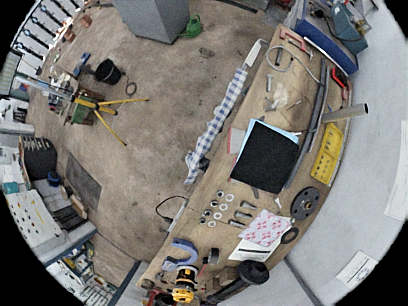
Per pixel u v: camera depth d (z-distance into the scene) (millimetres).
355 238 166
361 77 464
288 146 459
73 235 707
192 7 1495
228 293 282
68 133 1332
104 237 1190
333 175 454
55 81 816
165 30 1128
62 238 461
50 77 853
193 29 1289
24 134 914
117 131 1336
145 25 1118
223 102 526
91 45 1465
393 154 156
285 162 456
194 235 438
